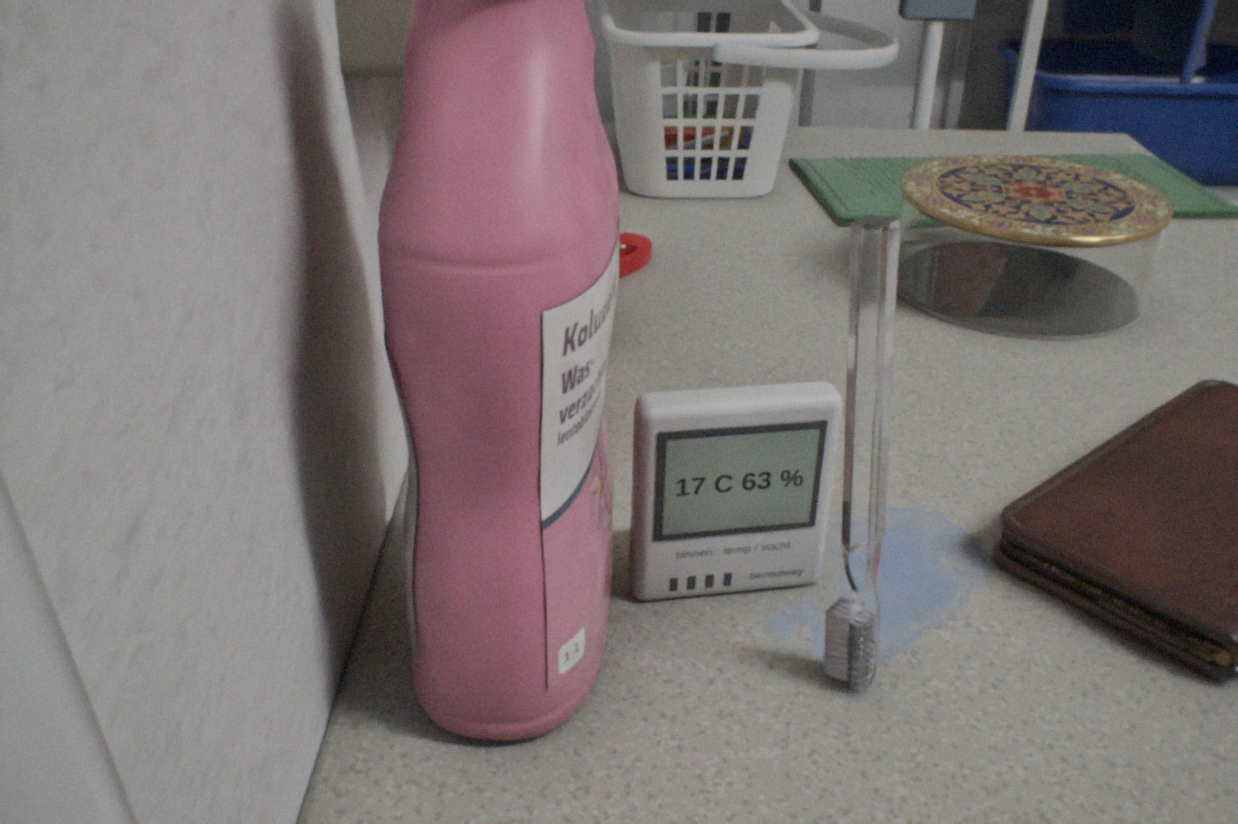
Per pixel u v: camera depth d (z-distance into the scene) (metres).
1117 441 0.523
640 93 0.816
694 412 0.412
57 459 0.200
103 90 0.215
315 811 0.359
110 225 0.219
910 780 0.375
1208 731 0.397
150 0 0.235
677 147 0.884
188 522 0.262
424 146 0.304
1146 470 0.499
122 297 0.225
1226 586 0.430
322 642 0.387
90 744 0.084
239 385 0.296
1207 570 0.438
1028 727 0.396
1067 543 0.454
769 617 0.444
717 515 0.433
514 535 0.347
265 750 0.325
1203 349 0.657
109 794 0.086
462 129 0.301
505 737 0.379
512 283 0.303
